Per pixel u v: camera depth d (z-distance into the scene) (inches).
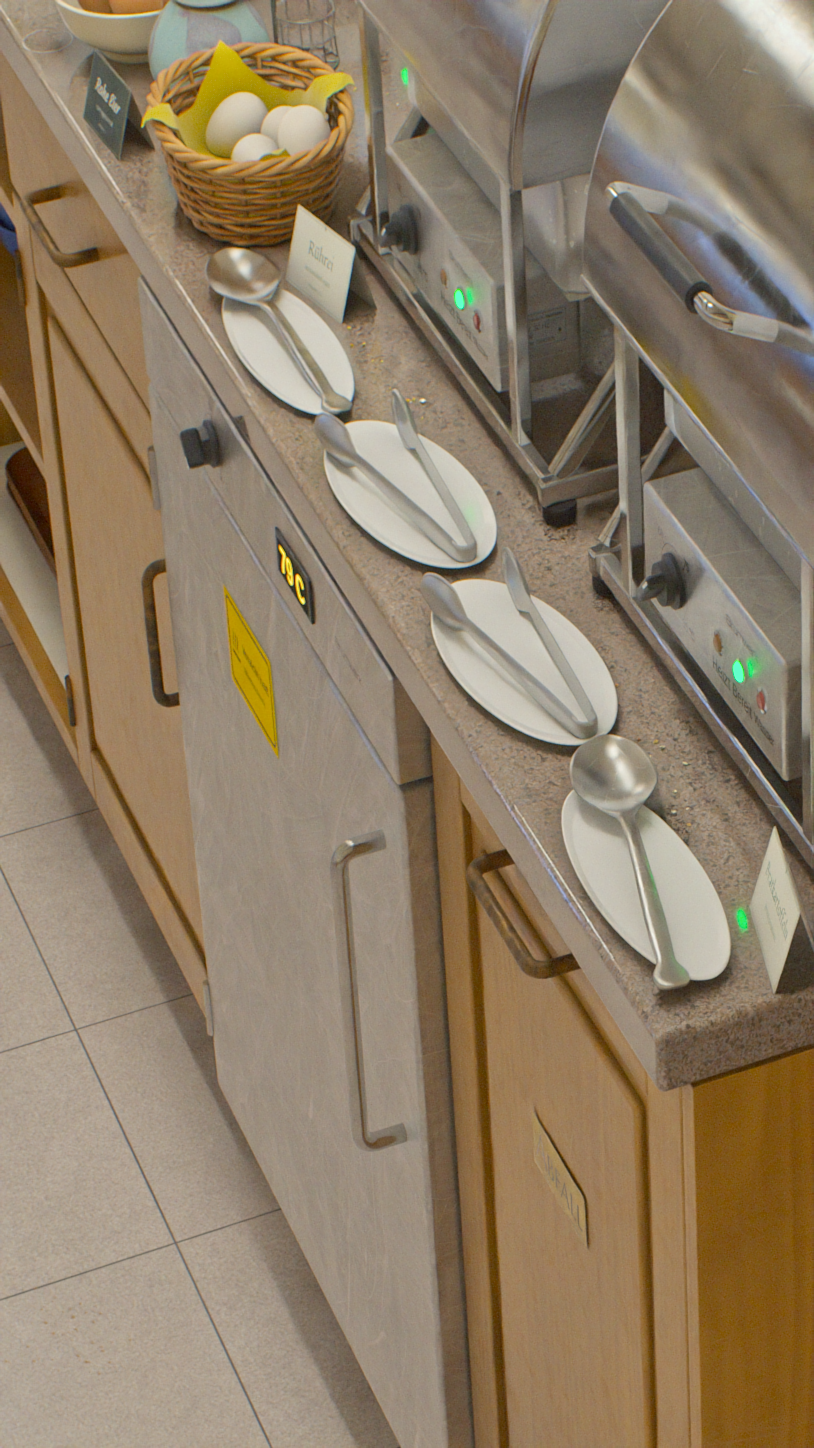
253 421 120.76
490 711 107.65
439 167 120.49
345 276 123.75
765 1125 100.31
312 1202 137.31
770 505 97.46
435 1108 120.70
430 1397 127.66
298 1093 135.49
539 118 109.52
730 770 105.84
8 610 172.44
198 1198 151.05
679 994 98.83
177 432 130.21
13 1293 147.40
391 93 135.80
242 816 133.89
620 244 103.68
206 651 133.32
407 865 115.92
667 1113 101.12
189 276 126.71
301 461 118.15
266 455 120.23
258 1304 146.56
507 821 105.27
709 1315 102.69
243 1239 149.25
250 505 123.15
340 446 116.66
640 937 100.17
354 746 118.00
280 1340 145.09
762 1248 102.31
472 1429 127.67
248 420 121.30
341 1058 128.50
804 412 95.19
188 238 128.59
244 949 138.27
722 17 101.81
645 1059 98.79
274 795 128.90
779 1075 99.69
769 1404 105.14
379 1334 132.36
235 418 122.75
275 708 126.09
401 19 116.21
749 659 102.26
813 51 98.95
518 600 111.50
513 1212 117.16
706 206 99.83
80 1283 147.70
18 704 176.00
